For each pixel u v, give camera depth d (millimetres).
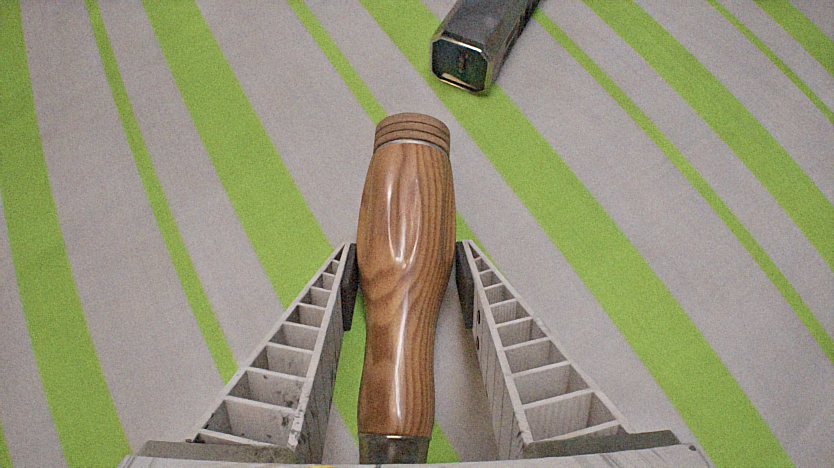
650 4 239
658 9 238
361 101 214
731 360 165
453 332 172
